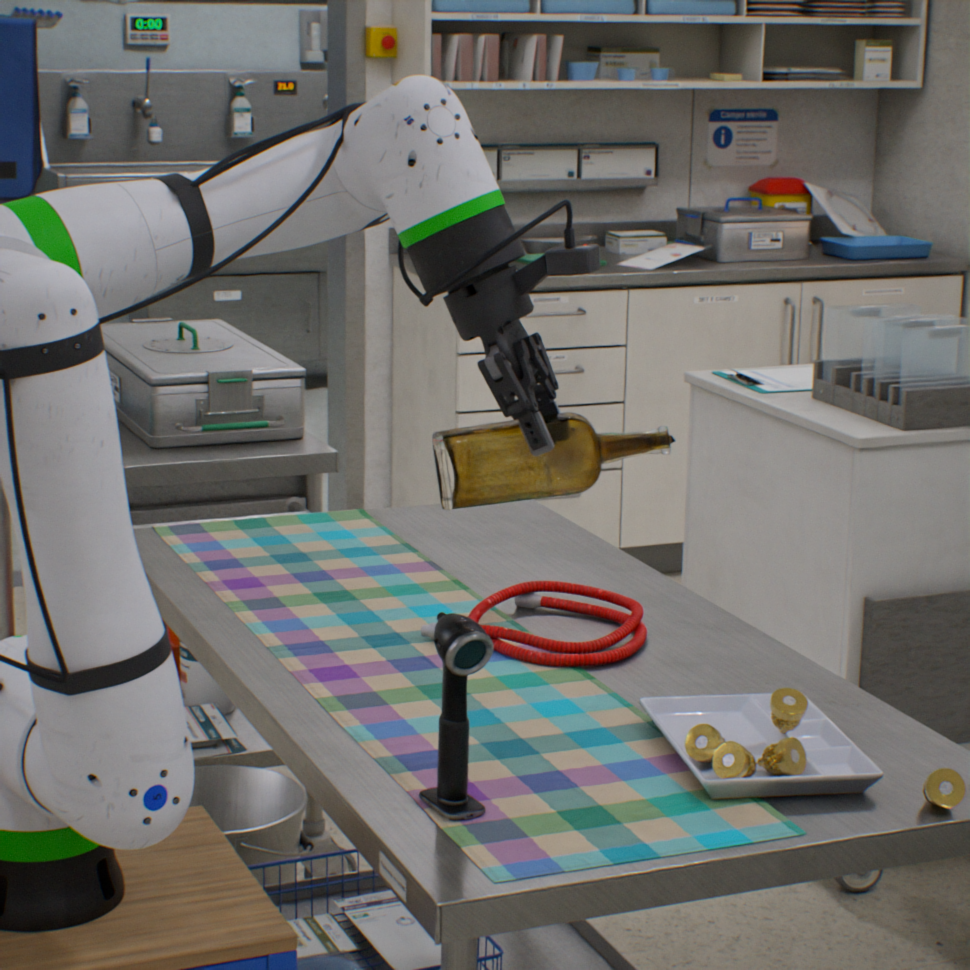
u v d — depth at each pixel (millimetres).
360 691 2281
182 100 8330
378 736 2146
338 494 6137
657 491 5845
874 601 3698
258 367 3685
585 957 2975
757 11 5973
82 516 1669
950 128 6121
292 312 8441
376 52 5759
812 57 6330
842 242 6165
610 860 1852
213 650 2416
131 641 1709
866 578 3716
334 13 5842
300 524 2975
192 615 2544
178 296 8243
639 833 1912
